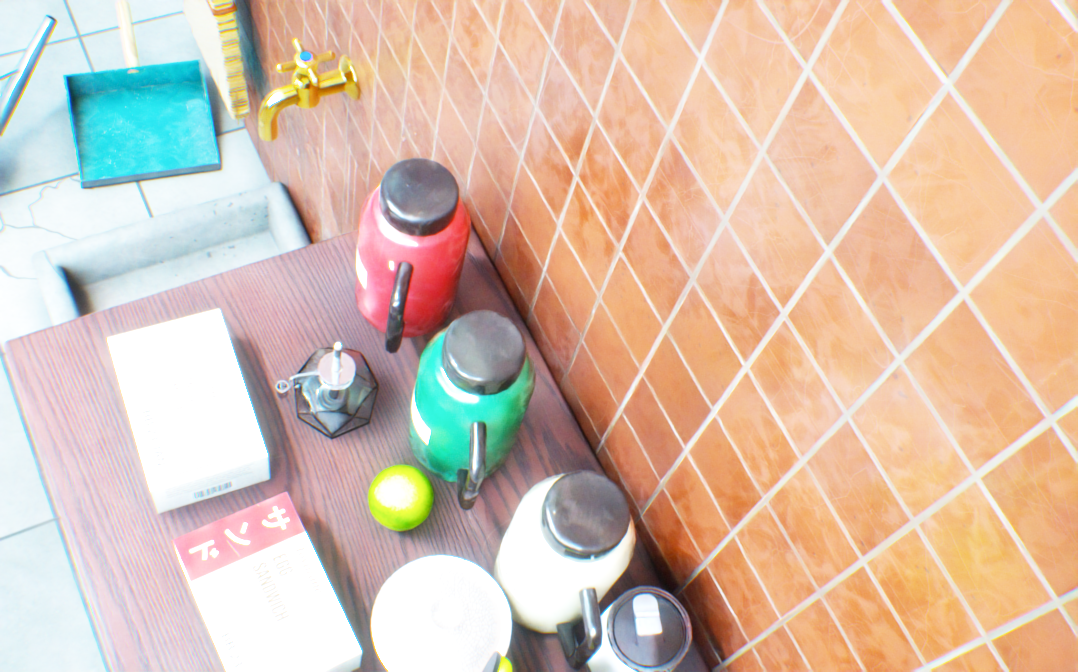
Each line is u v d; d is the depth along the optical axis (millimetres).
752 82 695
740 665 984
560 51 908
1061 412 558
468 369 927
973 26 528
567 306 1064
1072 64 486
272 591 947
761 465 839
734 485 886
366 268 1058
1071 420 553
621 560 915
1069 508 574
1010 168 536
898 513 706
